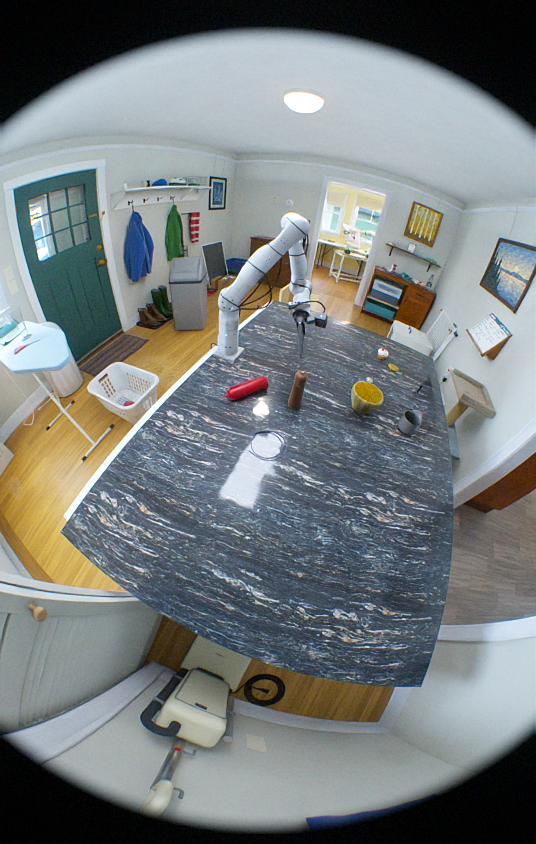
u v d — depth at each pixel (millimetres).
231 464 797
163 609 494
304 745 376
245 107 656
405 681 368
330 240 4455
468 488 1203
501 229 944
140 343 2350
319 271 4858
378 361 1294
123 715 282
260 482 767
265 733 448
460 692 358
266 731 466
